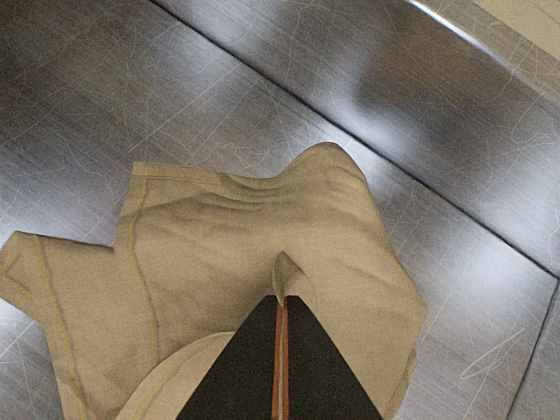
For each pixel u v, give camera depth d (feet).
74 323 0.611
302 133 0.797
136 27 0.803
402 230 0.772
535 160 0.603
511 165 0.639
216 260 0.577
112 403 0.594
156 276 0.601
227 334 0.512
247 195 0.691
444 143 0.688
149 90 0.766
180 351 0.502
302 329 0.379
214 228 0.594
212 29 0.798
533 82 0.507
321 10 0.605
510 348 0.740
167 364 0.519
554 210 0.664
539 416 0.711
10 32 0.751
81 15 0.789
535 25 0.510
